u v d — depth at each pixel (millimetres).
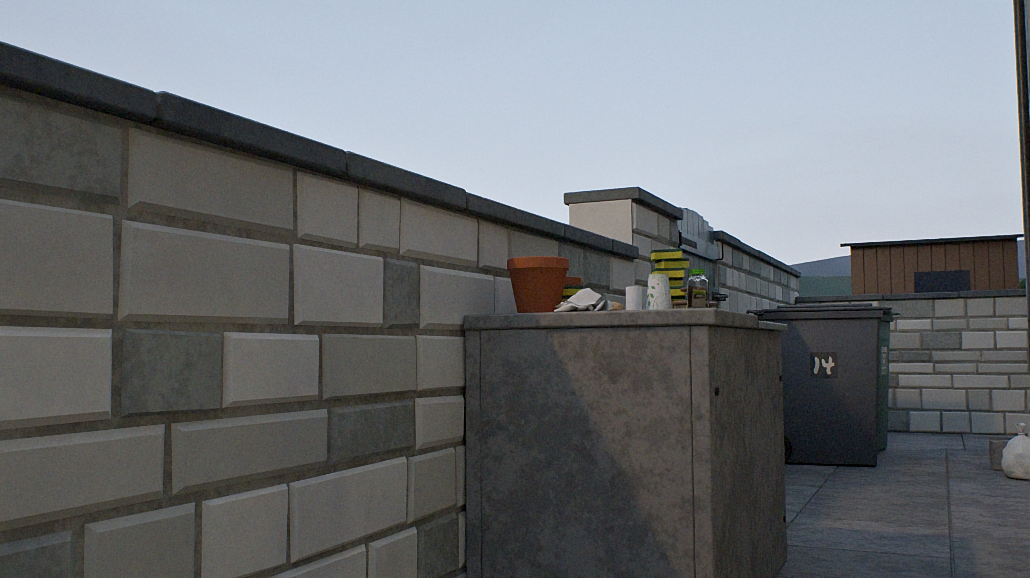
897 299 7791
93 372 1380
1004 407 7403
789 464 5663
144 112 1459
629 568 2222
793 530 3625
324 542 1875
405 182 2172
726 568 2258
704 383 2170
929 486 4727
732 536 2334
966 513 3962
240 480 1671
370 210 2073
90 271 1381
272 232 1779
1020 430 5001
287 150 1777
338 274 1952
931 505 4168
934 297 7648
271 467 1737
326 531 1882
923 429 7644
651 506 2207
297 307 1834
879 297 7828
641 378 2235
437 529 2294
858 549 3276
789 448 5607
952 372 7583
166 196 1523
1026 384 7348
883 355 6266
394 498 2120
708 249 5144
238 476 1655
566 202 4027
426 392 2291
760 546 2678
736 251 5838
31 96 1314
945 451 6321
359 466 2018
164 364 1506
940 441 6948
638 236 3936
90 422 1385
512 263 2462
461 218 2474
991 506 4128
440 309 2346
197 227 1600
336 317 1939
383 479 2080
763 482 2758
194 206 1580
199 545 1578
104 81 1390
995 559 3107
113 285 1433
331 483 1906
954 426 7550
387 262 2142
